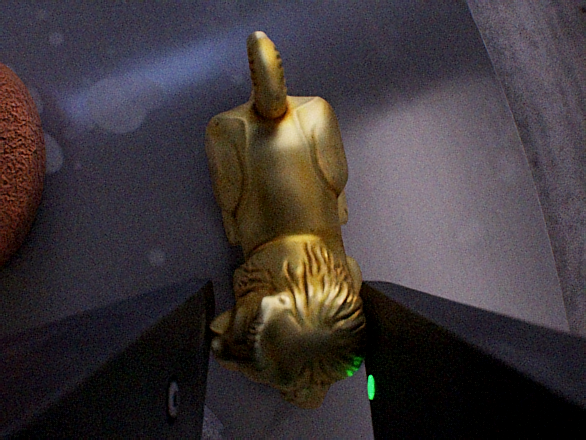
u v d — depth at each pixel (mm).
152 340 57
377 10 146
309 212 115
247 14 144
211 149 120
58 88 141
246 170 114
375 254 149
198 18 143
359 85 146
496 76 149
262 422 150
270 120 114
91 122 142
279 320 92
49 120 142
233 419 149
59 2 140
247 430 149
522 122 1068
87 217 144
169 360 66
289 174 112
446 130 148
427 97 148
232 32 144
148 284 146
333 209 121
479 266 151
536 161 1074
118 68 142
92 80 142
